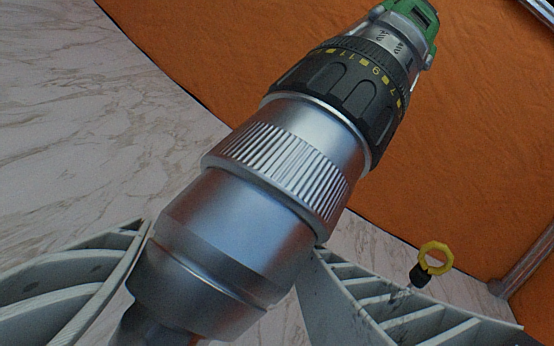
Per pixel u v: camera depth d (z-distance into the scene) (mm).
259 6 564
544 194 654
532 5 585
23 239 166
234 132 57
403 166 608
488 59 624
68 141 243
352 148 68
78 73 329
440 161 615
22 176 191
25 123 223
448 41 607
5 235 164
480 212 626
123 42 490
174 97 493
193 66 544
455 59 610
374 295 56
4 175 186
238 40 561
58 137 237
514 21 629
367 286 55
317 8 572
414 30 127
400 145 602
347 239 493
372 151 75
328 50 87
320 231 52
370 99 78
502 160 632
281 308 279
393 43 108
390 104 85
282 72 565
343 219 543
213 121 527
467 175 627
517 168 634
